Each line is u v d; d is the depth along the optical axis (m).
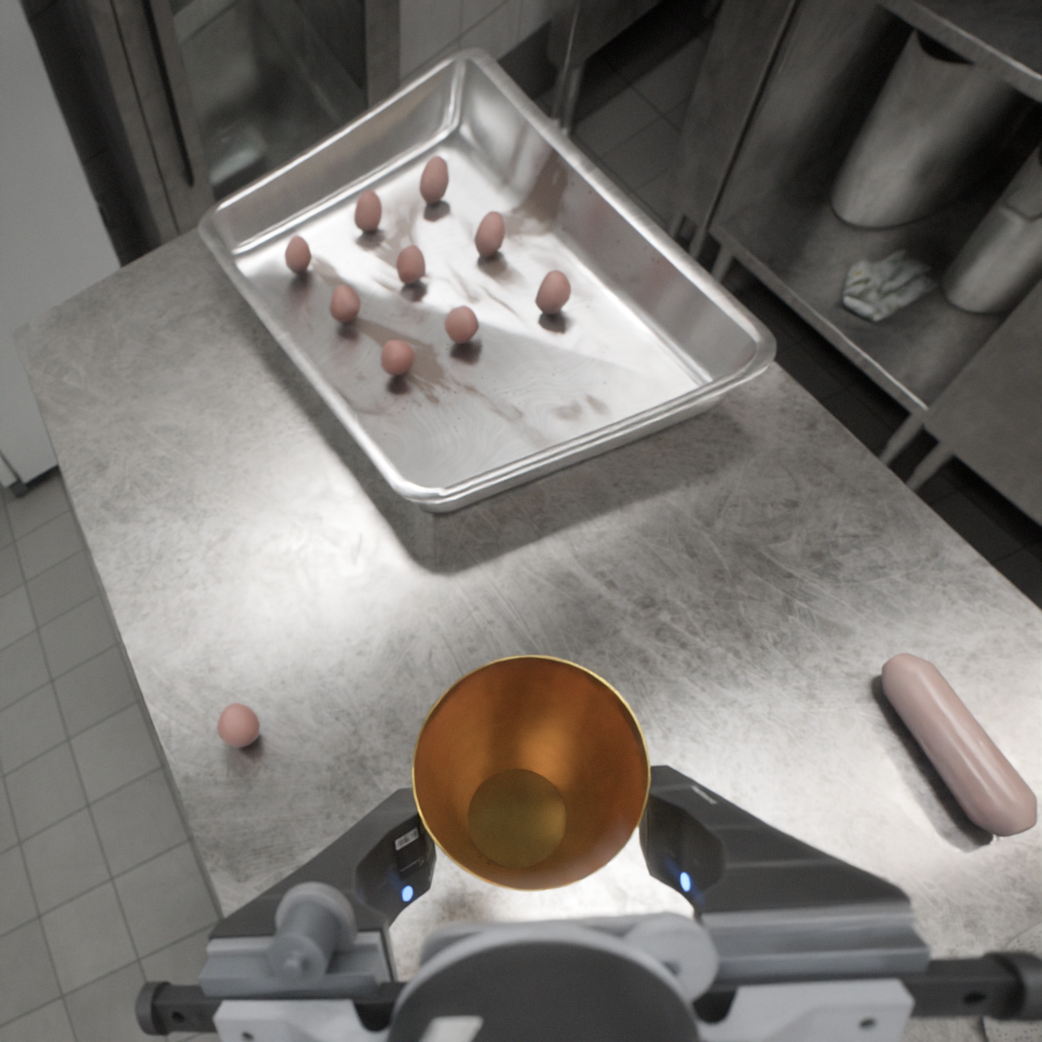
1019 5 1.001
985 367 1.064
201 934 1.402
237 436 0.540
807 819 0.373
